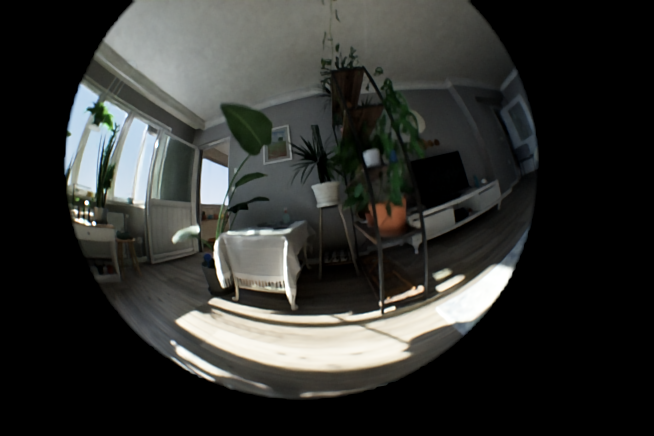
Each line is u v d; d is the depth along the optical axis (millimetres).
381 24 1081
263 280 757
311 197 1769
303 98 2243
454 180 1352
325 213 1678
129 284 439
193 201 2194
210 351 231
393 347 222
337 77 1064
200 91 1788
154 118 1642
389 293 572
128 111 1149
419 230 592
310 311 650
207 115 2374
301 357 281
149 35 644
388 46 1384
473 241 677
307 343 373
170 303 501
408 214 1256
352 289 832
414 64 1611
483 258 401
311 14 1030
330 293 838
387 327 363
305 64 1727
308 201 1763
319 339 395
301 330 476
